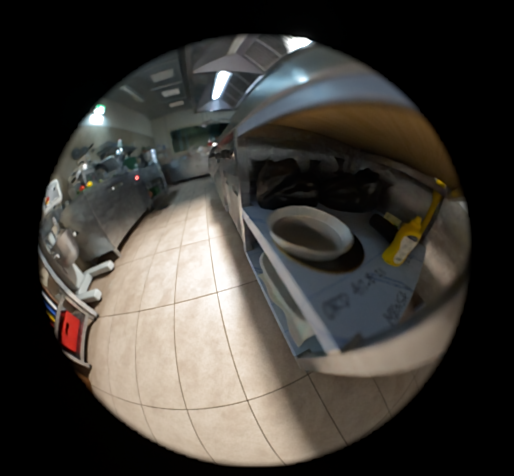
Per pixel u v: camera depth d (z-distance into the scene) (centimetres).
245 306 69.5
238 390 36.6
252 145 48.4
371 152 55.7
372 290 24.1
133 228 153.8
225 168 73.8
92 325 41.3
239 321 62.8
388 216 45.1
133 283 78.4
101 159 87.2
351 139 42.7
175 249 109.9
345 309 21.9
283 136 45.9
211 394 34.1
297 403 30.2
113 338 42.3
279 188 50.0
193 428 17.6
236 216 100.6
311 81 6.7
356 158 63.6
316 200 55.3
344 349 16.0
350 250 35.3
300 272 30.3
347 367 13.8
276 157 55.7
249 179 59.5
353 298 23.5
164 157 357.7
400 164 35.9
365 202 54.6
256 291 77.0
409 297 19.6
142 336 50.0
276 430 20.1
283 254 35.3
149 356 42.3
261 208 59.8
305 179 50.9
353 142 47.8
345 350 15.8
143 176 165.0
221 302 71.4
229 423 23.2
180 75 62.3
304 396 32.4
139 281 80.4
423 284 40.0
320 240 39.2
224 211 168.5
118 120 86.5
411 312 47.1
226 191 123.1
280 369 43.8
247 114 23.7
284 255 35.0
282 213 50.8
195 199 222.2
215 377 40.7
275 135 44.8
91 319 41.9
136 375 31.4
